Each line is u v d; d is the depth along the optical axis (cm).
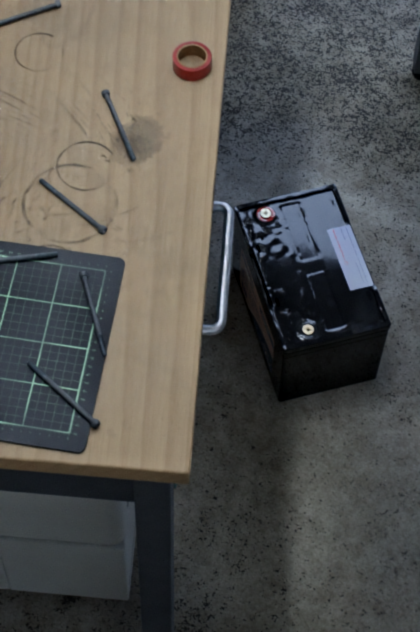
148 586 184.5
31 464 155.8
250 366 250.0
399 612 226.1
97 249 169.2
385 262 260.7
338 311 234.6
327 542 232.5
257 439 242.5
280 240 242.2
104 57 184.8
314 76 284.1
